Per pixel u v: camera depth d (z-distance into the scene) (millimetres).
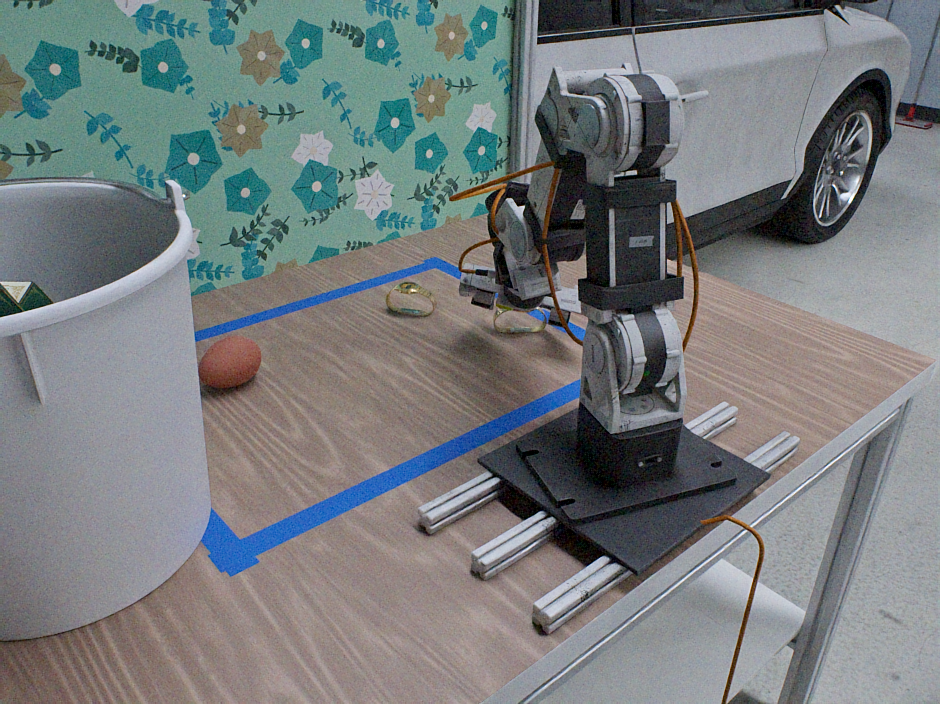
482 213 1508
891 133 3504
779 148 2897
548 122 726
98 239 743
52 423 538
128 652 615
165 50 1024
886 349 1063
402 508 769
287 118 1172
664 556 716
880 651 1538
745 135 2674
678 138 654
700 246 2886
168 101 1051
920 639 1564
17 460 537
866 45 3000
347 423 894
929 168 4529
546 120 729
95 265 755
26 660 606
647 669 1219
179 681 593
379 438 870
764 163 2854
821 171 3290
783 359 1035
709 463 779
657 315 708
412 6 1239
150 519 638
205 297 1177
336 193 1278
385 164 1319
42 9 916
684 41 2262
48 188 722
